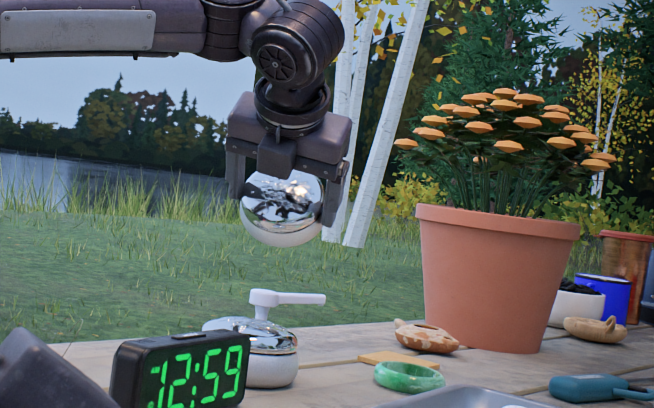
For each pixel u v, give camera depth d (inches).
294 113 31.66
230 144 34.00
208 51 31.51
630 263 60.64
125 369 23.08
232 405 26.48
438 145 44.42
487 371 37.61
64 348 31.79
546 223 42.00
